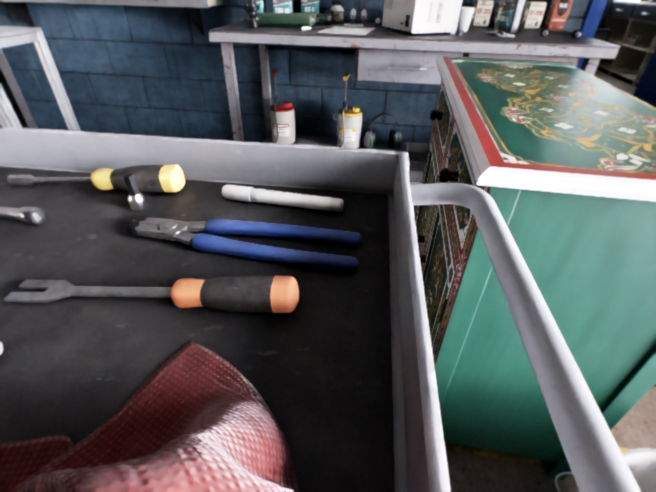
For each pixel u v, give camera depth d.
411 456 0.184
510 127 0.680
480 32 1.734
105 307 0.282
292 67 2.256
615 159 0.563
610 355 0.700
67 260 0.328
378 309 0.286
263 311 0.270
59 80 1.938
